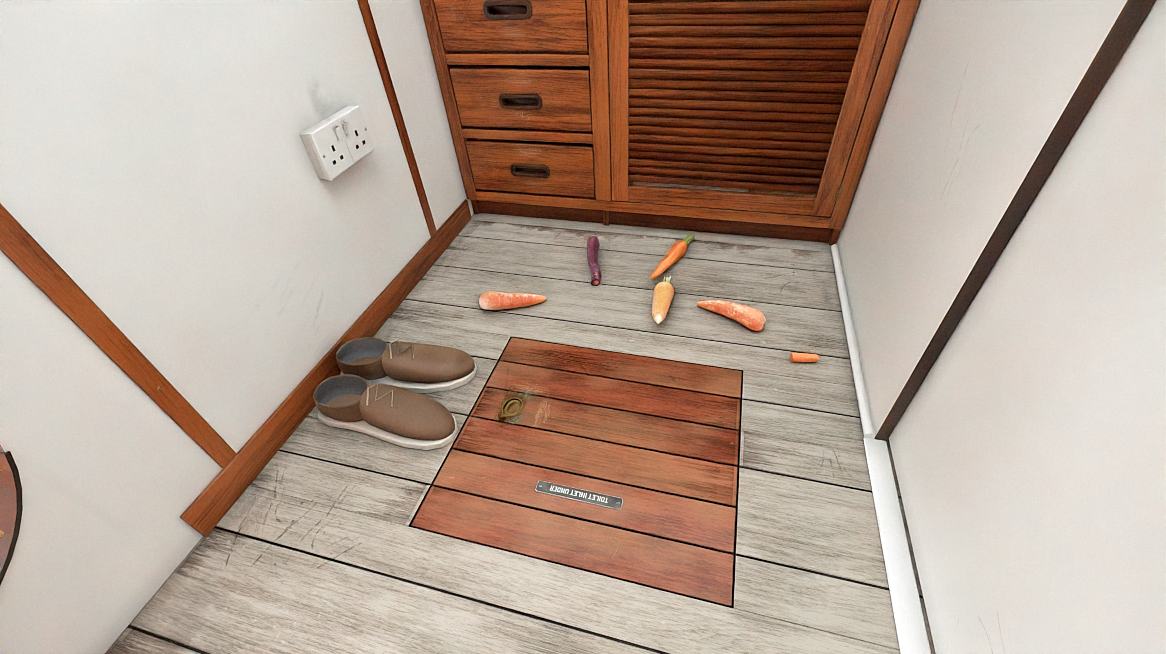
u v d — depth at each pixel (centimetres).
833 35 98.1
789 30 99.0
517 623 66.9
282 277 86.9
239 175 76.6
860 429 86.6
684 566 71.2
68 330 58.5
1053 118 49.2
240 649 66.5
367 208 105.7
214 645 67.0
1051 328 48.5
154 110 64.1
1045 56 51.8
